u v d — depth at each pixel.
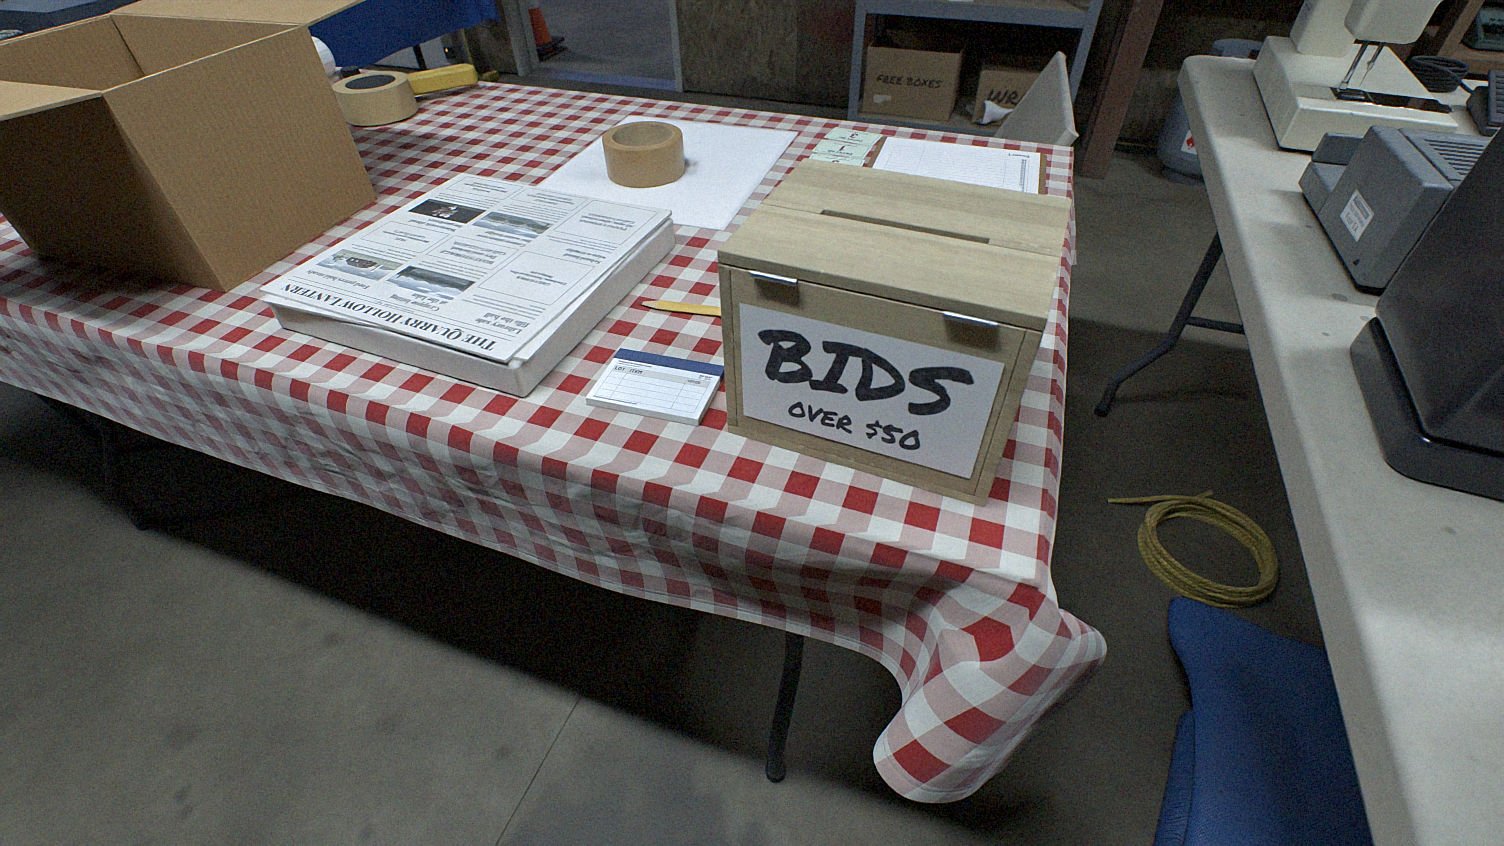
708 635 1.222
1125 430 1.587
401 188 0.882
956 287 0.389
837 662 1.179
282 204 0.740
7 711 1.134
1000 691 0.453
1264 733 0.954
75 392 0.803
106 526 1.428
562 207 0.740
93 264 0.751
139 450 1.596
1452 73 1.078
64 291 0.712
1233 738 0.917
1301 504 0.506
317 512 1.447
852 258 0.415
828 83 3.146
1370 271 0.648
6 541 1.402
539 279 0.631
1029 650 0.442
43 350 0.747
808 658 1.186
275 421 0.647
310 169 0.763
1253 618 1.224
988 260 0.410
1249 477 1.473
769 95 3.279
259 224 0.720
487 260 0.658
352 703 1.139
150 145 0.608
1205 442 1.553
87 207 0.682
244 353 0.624
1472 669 0.383
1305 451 0.520
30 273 0.742
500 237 0.692
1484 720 0.362
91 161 0.631
